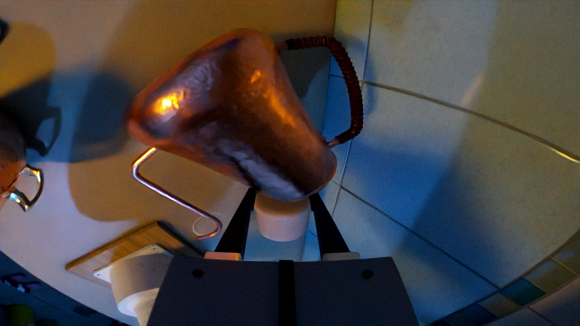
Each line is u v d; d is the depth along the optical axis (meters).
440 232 0.253
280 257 0.548
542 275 0.140
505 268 0.181
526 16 0.098
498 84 0.151
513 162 0.162
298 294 0.101
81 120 0.174
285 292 0.100
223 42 0.103
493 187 0.186
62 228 0.209
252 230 0.419
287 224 0.325
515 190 0.166
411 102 0.234
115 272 0.255
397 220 0.309
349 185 0.369
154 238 0.290
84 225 0.227
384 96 0.259
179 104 0.103
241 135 0.133
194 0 0.166
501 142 0.168
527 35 0.108
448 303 0.257
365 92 0.279
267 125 0.138
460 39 0.159
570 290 0.107
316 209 0.197
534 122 0.136
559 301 0.115
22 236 0.173
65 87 0.148
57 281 0.229
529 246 0.157
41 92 0.135
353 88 0.188
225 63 0.102
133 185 0.245
